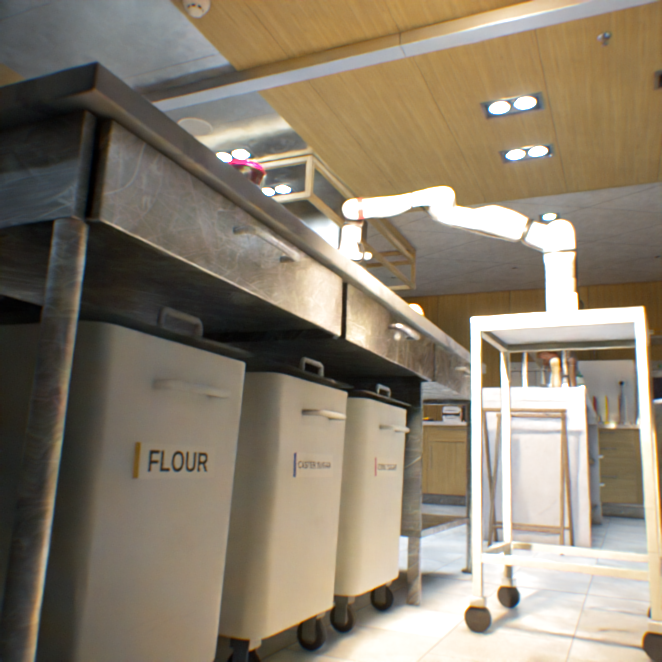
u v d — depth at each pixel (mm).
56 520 816
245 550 1240
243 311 1298
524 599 2187
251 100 3773
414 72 3434
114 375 873
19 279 1126
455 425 7287
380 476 1817
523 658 1504
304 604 1372
